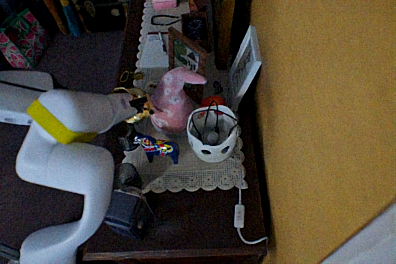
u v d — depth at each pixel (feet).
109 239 2.569
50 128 1.426
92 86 7.177
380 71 0.777
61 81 7.368
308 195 1.482
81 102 1.485
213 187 2.742
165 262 3.129
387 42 0.738
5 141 6.503
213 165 2.861
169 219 2.616
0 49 7.335
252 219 2.549
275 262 2.566
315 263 1.434
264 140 2.764
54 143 1.482
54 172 1.439
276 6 1.933
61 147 1.477
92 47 7.971
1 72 1.858
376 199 0.835
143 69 3.668
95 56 7.762
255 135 3.391
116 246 2.531
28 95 1.878
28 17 7.562
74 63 7.688
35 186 5.827
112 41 8.032
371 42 0.812
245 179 2.756
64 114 1.423
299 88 1.526
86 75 7.404
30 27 7.646
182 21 3.786
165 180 2.821
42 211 5.526
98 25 8.108
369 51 0.825
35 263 1.526
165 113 2.745
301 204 1.621
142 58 3.753
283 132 1.954
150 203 2.714
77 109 1.441
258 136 3.150
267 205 2.821
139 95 2.458
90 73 7.430
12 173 6.039
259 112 2.972
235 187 2.722
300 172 1.603
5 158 6.257
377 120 0.805
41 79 1.972
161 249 2.484
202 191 2.731
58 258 1.553
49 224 5.376
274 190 2.408
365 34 0.841
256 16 2.786
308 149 1.436
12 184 5.899
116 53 7.751
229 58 3.636
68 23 8.094
